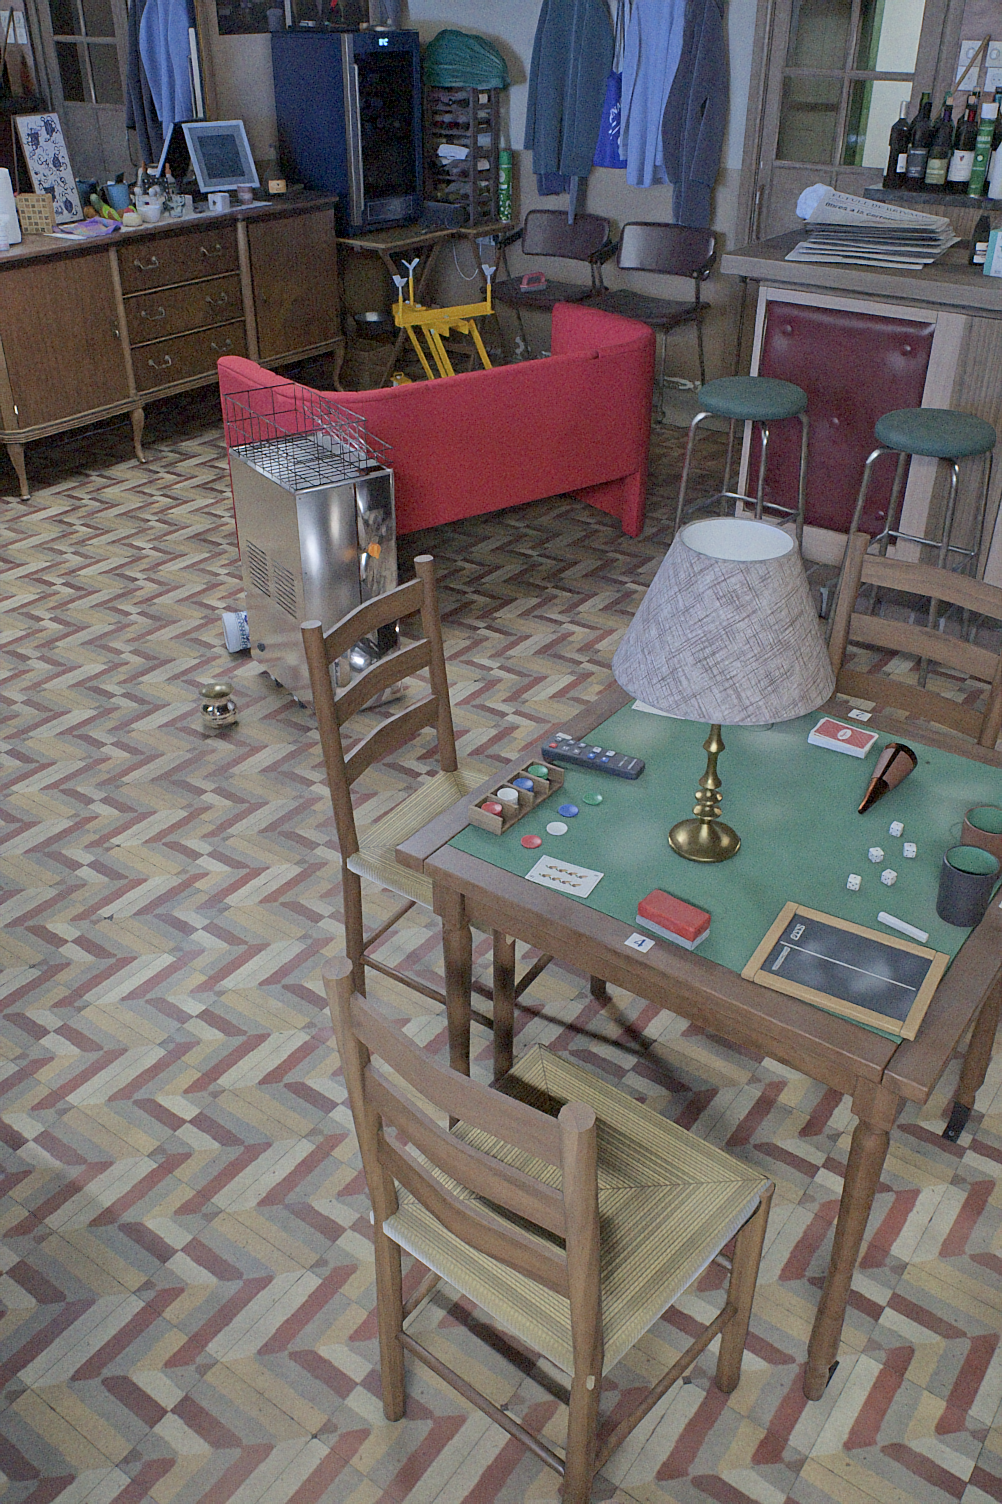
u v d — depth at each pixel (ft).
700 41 18.221
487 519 16.273
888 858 6.010
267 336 19.234
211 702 11.603
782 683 5.201
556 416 13.952
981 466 12.673
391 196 20.208
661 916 5.473
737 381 12.623
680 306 19.745
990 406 12.375
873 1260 6.936
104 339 16.887
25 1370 6.376
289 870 9.921
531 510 16.550
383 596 7.503
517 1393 6.282
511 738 11.637
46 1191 7.310
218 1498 5.846
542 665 12.861
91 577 14.680
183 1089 7.980
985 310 12.064
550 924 5.631
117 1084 8.012
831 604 13.676
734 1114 7.820
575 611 13.945
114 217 17.124
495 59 19.879
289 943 9.176
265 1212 7.192
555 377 13.709
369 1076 4.809
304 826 10.431
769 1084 8.033
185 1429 6.121
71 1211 7.192
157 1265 6.896
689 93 18.592
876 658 13.014
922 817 6.303
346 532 11.041
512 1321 5.015
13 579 14.626
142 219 17.242
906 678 12.650
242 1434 6.101
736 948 5.453
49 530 15.906
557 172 20.552
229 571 14.841
